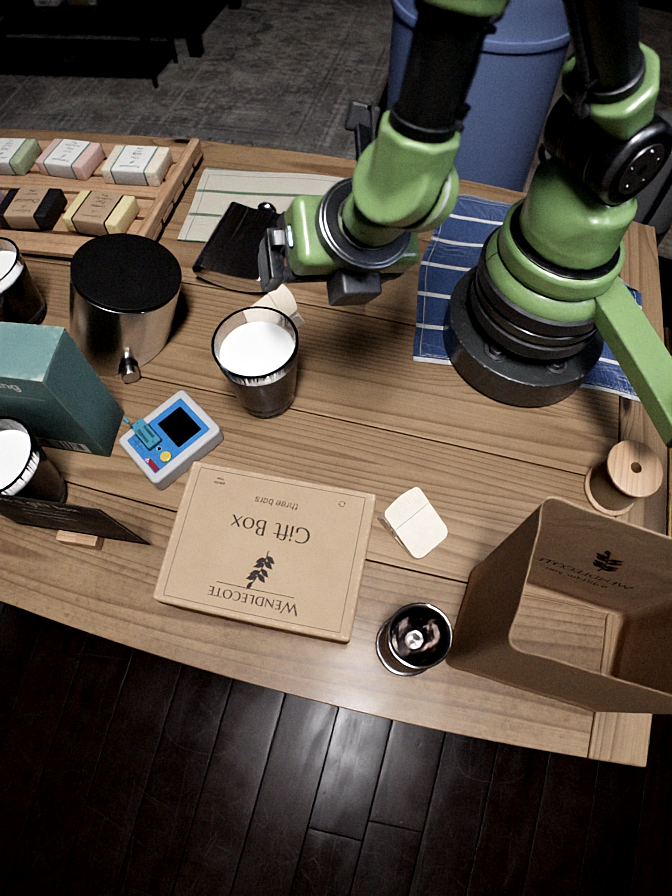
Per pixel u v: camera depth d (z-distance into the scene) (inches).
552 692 17.44
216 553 18.70
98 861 43.21
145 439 22.08
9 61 86.31
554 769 46.37
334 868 43.34
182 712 48.76
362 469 22.67
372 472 22.62
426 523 21.06
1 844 43.46
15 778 45.86
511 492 22.25
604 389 24.06
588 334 20.50
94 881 42.51
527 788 45.78
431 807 45.37
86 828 44.33
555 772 46.26
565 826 44.28
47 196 26.92
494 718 18.84
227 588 18.23
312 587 18.24
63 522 19.45
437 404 23.85
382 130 11.13
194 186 29.46
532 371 22.26
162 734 47.93
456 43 9.09
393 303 25.98
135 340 22.89
